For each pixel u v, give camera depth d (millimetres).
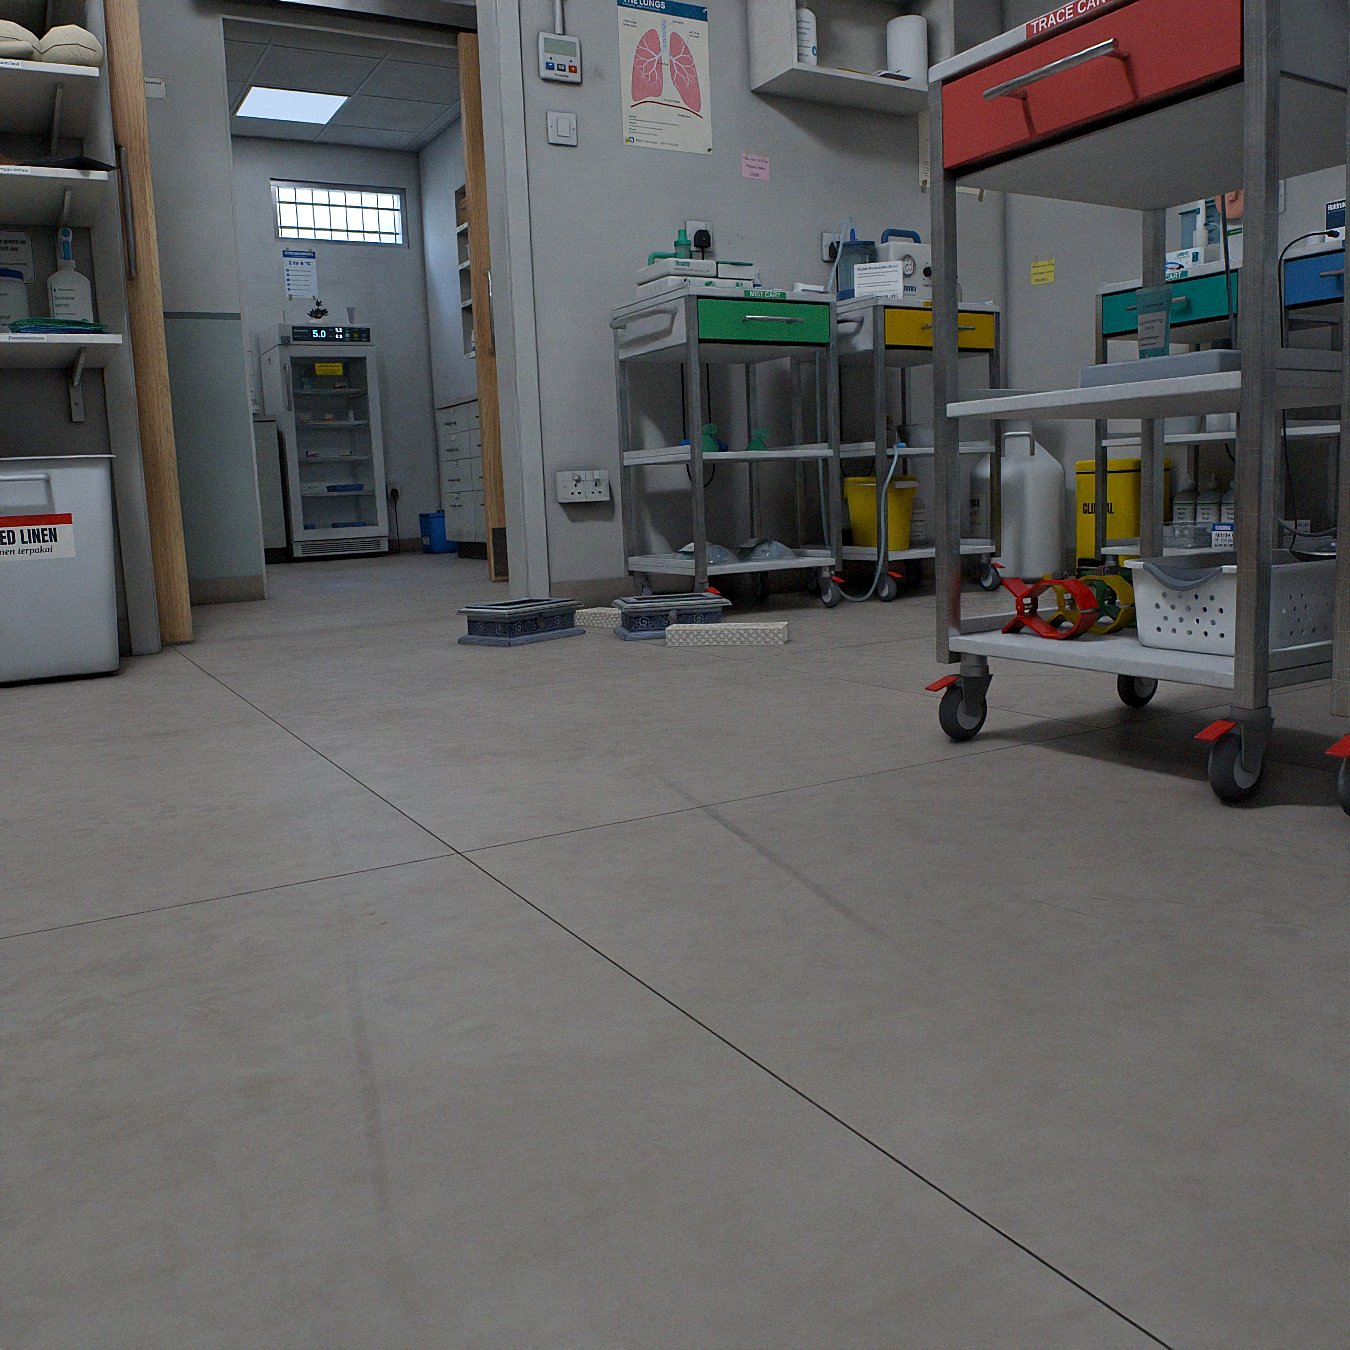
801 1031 738
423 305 8122
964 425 4095
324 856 1149
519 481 3313
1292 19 1082
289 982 845
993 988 787
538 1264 520
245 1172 601
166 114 4093
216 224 4218
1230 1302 473
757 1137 618
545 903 992
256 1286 511
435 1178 591
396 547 8213
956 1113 632
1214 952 827
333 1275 517
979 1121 623
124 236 2877
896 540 3523
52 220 2611
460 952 891
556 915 962
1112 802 1221
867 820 1197
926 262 3527
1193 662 1248
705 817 1233
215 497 4324
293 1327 484
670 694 1990
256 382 7640
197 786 1463
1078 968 812
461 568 5935
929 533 4070
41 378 2702
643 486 3507
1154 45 1163
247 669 2522
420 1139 629
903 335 3294
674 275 3130
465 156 4595
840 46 3662
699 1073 690
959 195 3975
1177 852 1051
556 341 3321
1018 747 1491
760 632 2566
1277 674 1173
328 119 7178
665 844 1144
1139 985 780
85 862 1157
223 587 4366
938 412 1496
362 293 7910
